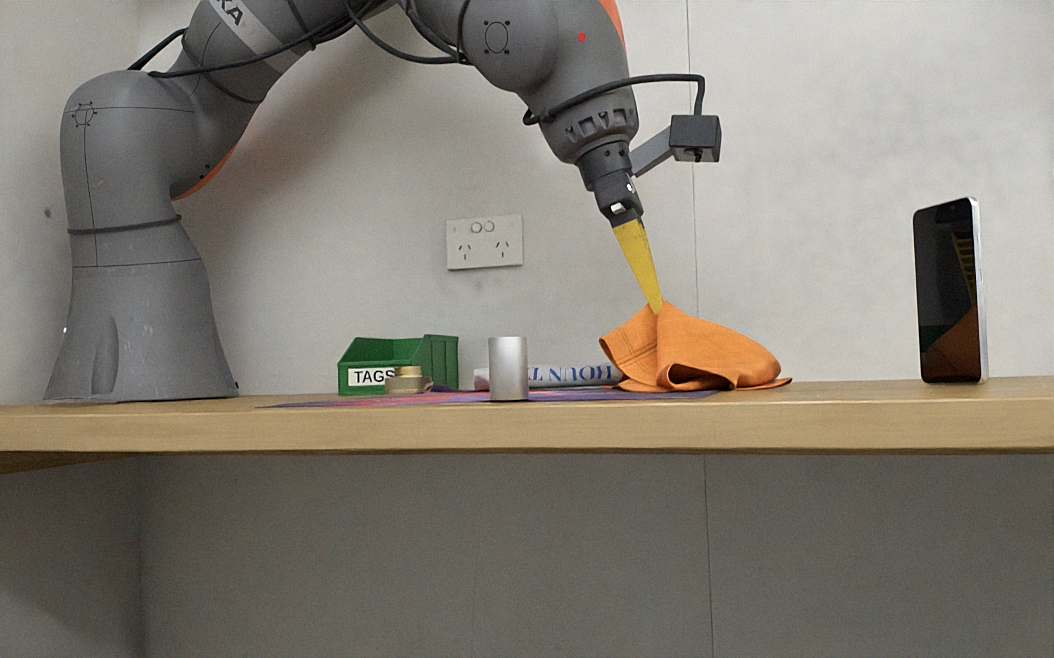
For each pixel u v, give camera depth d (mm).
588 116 859
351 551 1266
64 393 1059
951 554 1030
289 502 1300
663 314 863
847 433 534
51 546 1208
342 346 1283
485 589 1203
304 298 1305
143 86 1105
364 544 1260
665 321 858
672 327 853
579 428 584
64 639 1218
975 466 1026
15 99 1177
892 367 1058
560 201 1191
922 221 792
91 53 1317
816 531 1077
